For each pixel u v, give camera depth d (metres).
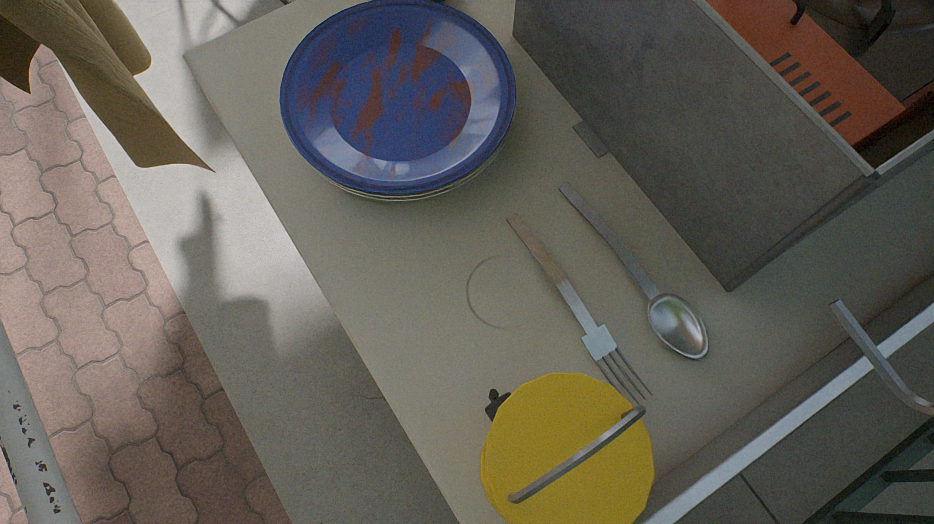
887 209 0.544
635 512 0.302
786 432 0.386
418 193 0.511
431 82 0.563
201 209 1.415
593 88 0.527
